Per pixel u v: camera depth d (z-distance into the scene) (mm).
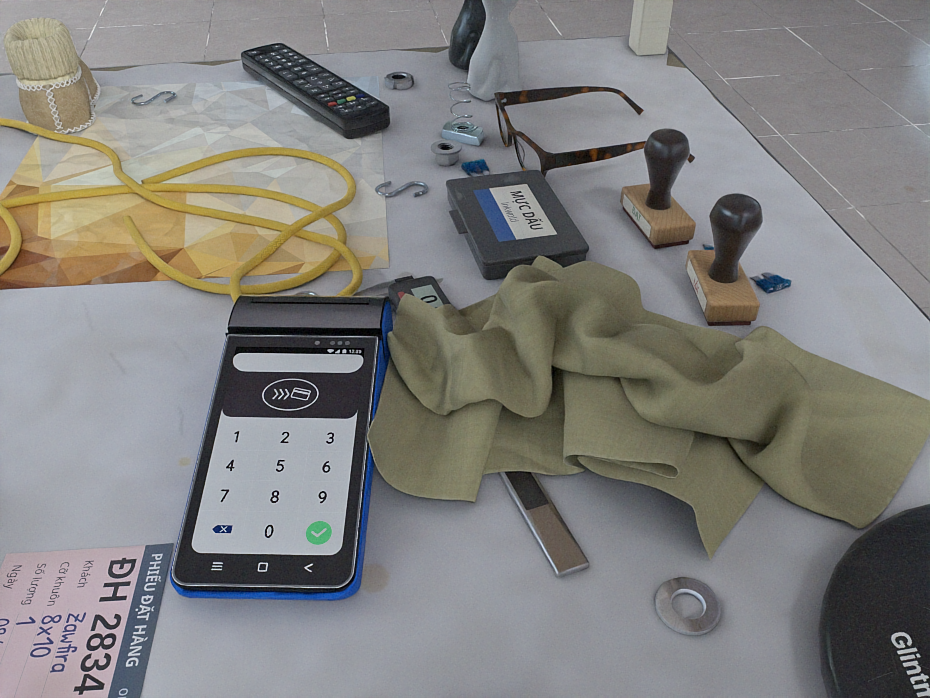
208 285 543
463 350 431
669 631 361
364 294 535
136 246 588
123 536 399
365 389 421
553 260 560
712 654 353
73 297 543
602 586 378
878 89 2792
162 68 833
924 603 340
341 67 836
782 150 2457
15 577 380
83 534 400
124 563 386
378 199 638
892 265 2007
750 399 408
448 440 433
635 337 423
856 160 2411
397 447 430
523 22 3276
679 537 399
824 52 3042
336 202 612
